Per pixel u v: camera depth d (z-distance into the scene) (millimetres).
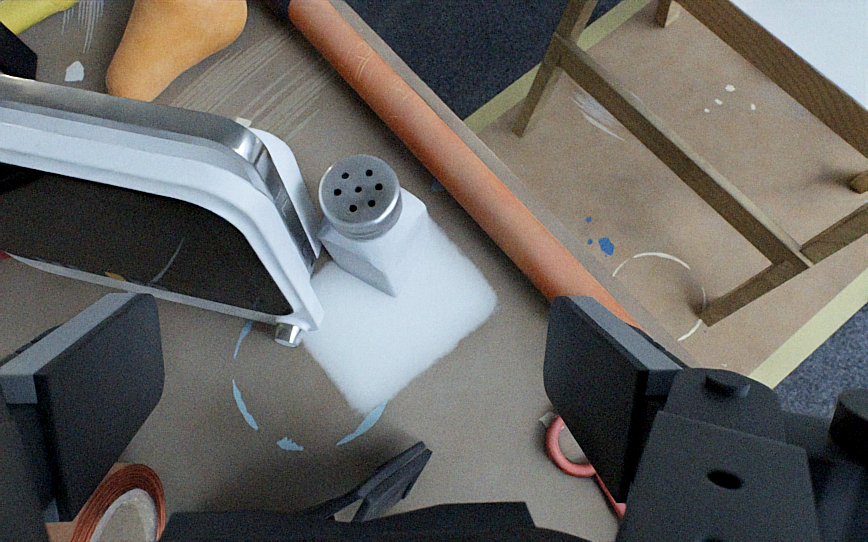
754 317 1126
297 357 346
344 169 270
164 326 356
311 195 375
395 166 378
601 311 100
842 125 437
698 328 1126
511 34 1345
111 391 87
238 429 336
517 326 343
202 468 331
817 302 1126
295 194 282
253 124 393
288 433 334
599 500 313
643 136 1010
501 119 1283
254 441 333
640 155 1237
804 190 1192
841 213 1174
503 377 335
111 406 87
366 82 363
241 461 331
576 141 1256
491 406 331
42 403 70
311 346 346
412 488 321
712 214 1190
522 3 1368
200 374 347
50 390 70
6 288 370
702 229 1182
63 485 73
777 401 67
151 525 306
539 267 323
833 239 840
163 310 359
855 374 1085
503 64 1323
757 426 61
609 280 347
